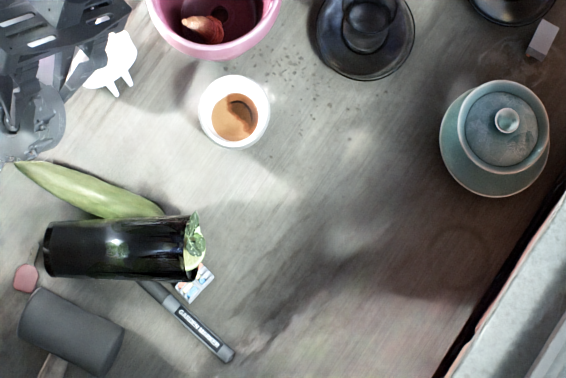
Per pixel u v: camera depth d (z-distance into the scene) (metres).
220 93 1.409
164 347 1.393
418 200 1.424
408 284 1.407
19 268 1.405
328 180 1.428
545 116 1.361
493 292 1.526
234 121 1.410
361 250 1.414
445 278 1.408
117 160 1.432
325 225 1.419
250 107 1.413
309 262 1.411
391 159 1.433
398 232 1.417
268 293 1.404
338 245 1.415
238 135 1.407
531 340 1.145
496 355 1.143
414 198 1.425
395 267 1.410
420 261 1.411
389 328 1.397
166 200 1.424
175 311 1.385
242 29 1.450
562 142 1.437
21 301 1.402
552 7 1.467
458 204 1.423
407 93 1.447
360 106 1.444
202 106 1.385
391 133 1.439
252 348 1.393
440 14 1.465
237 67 1.453
